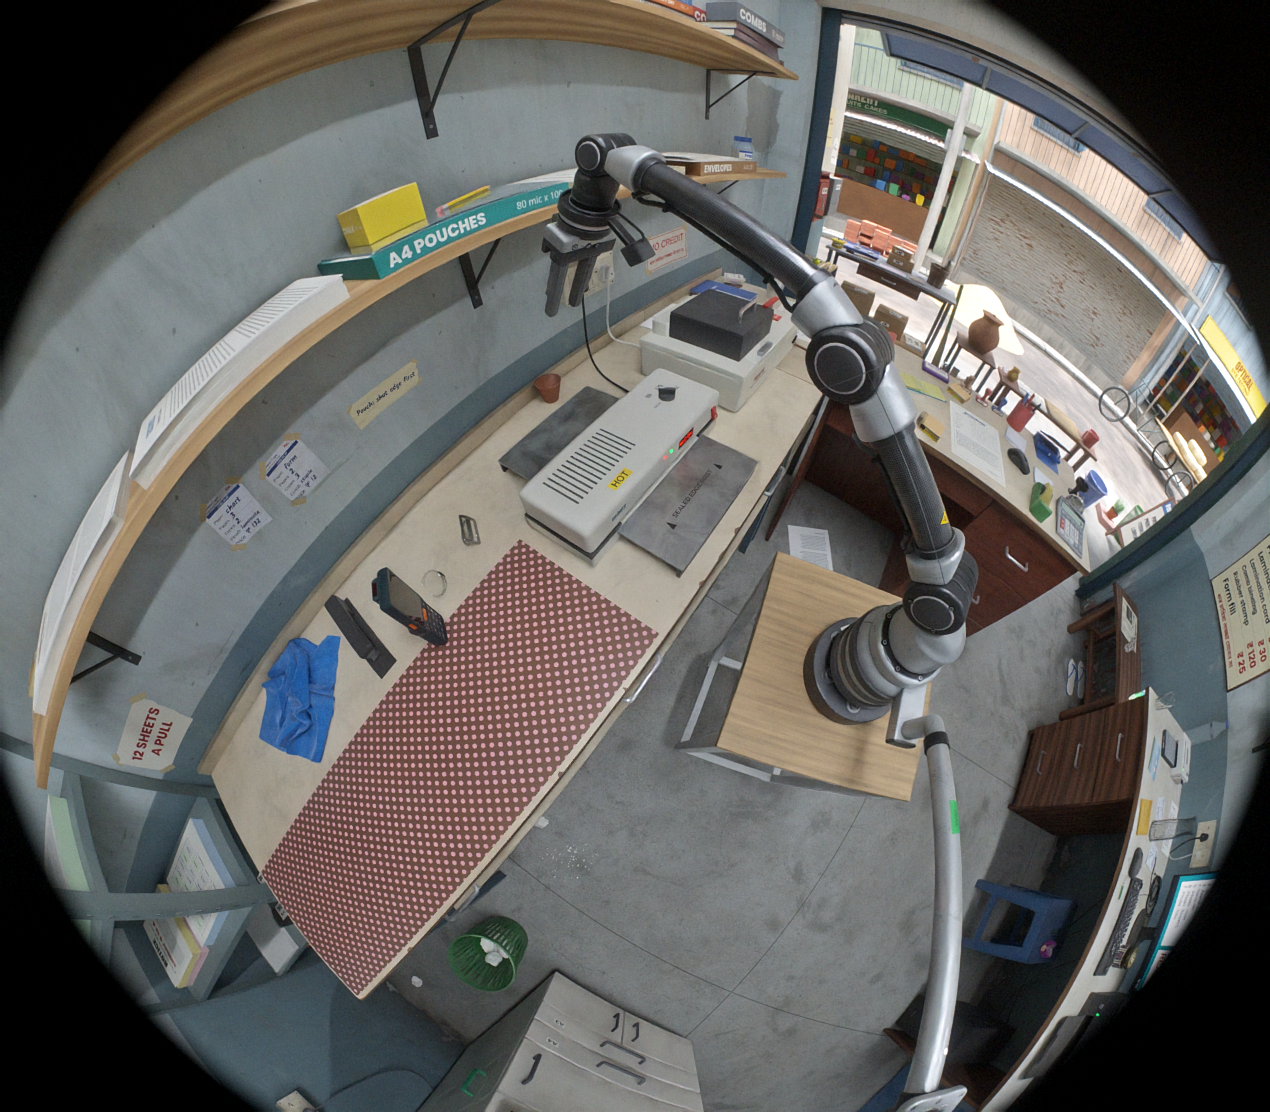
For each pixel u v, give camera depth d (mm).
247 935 467
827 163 1455
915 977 693
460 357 679
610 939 960
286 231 262
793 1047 618
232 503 408
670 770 1273
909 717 386
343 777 497
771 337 847
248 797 449
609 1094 334
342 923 358
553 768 522
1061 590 1478
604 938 962
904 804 1116
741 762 1272
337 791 483
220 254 201
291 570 569
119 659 248
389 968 329
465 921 973
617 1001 817
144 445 167
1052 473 792
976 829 991
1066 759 803
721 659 1332
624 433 685
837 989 751
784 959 867
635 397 735
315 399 468
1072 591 1465
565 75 350
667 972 881
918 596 320
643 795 1233
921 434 841
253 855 388
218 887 302
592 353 994
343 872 411
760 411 866
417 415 672
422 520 747
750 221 218
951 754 1180
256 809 440
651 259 952
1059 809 716
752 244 227
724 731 547
